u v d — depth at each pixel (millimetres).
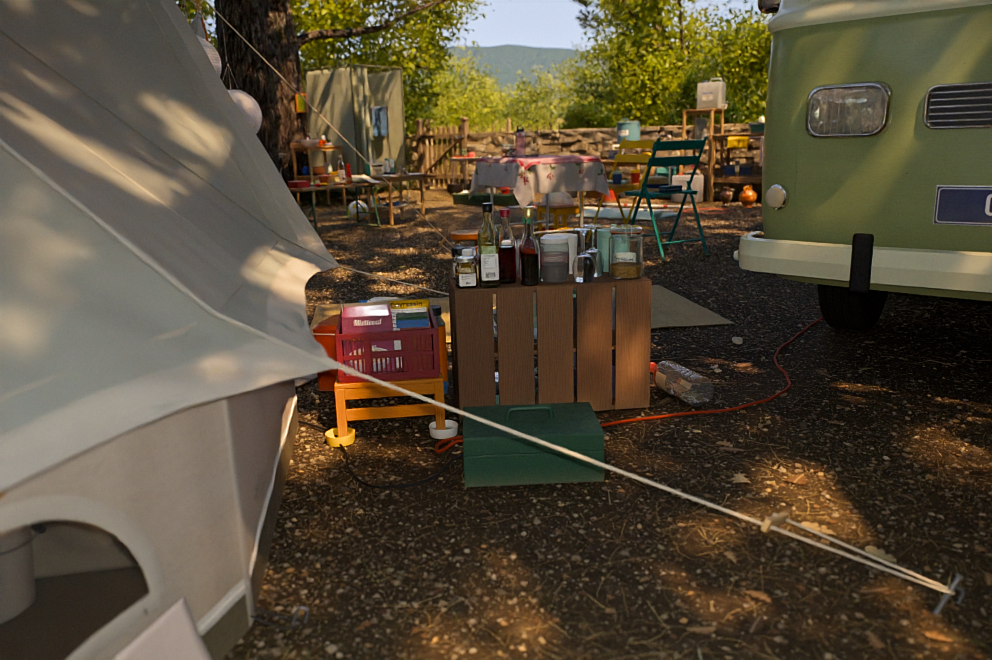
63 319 1091
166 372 1118
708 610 1478
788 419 2429
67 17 2218
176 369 1142
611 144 10236
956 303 3927
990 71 2223
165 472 1228
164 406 1043
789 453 2192
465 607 1524
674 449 2240
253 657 1397
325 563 1699
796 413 2491
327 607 1539
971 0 2223
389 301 2376
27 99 1653
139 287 1256
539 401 2515
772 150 2704
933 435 2288
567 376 2506
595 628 1444
